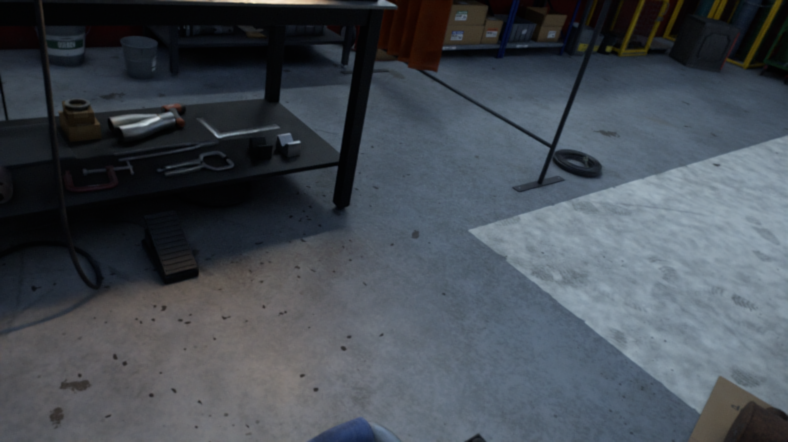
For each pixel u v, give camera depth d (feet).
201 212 7.451
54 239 6.470
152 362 5.303
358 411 5.282
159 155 7.014
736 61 22.792
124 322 5.643
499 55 16.659
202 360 5.434
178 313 5.882
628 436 5.634
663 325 7.283
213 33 11.656
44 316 5.512
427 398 5.565
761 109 17.661
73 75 10.244
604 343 6.765
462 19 15.168
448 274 7.334
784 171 13.180
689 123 14.916
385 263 7.277
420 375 5.798
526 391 5.886
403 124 11.195
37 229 6.558
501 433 5.377
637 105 15.384
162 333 5.618
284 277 6.673
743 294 8.282
